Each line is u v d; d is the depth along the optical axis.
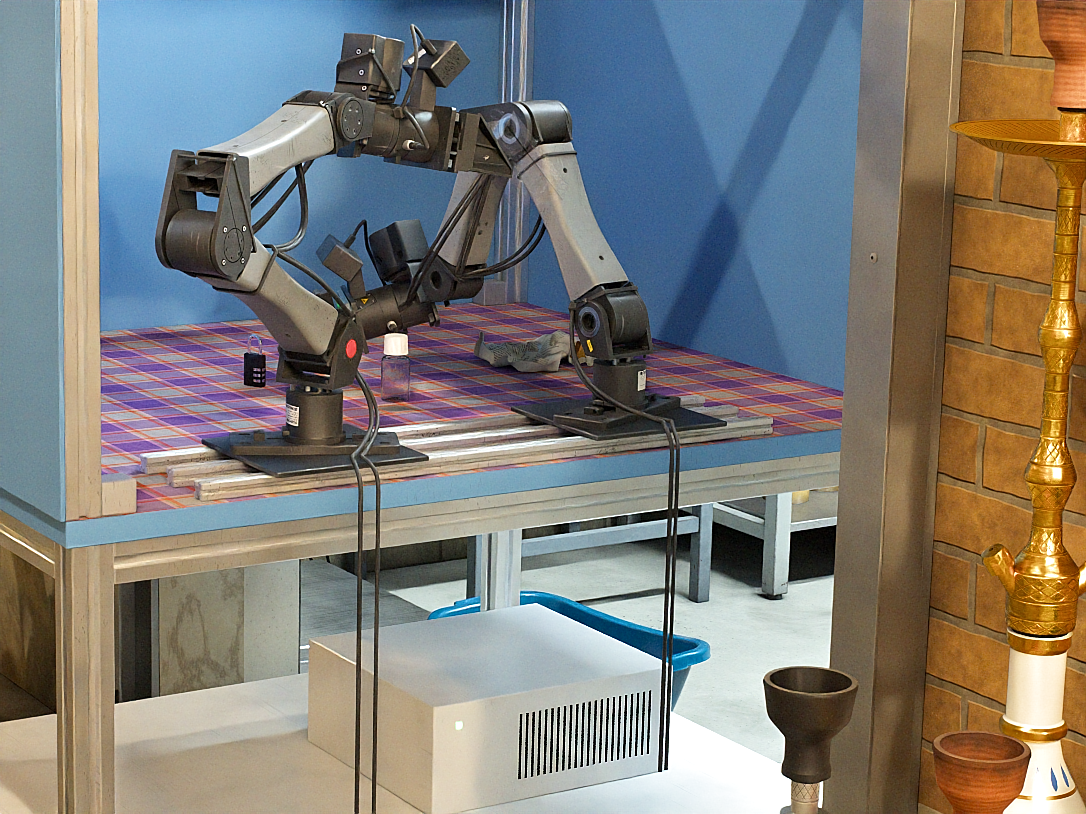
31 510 2.699
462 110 3.173
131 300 3.713
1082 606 2.330
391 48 2.861
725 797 3.438
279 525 2.770
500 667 3.477
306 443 2.834
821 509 5.356
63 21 2.519
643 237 3.761
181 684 4.080
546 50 3.936
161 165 3.700
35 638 4.482
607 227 3.838
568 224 3.087
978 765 1.869
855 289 2.449
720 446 3.073
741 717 4.505
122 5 3.622
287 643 4.176
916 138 2.383
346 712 3.509
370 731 3.455
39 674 4.481
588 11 3.830
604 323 3.039
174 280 3.745
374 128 2.858
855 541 2.482
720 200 3.595
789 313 3.487
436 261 3.261
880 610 2.468
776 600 5.247
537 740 3.404
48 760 3.509
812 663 4.829
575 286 3.082
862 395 2.454
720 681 4.704
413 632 3.627
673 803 3.410
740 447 3.091
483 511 2.927
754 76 3.506
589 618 4.575
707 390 3.388
